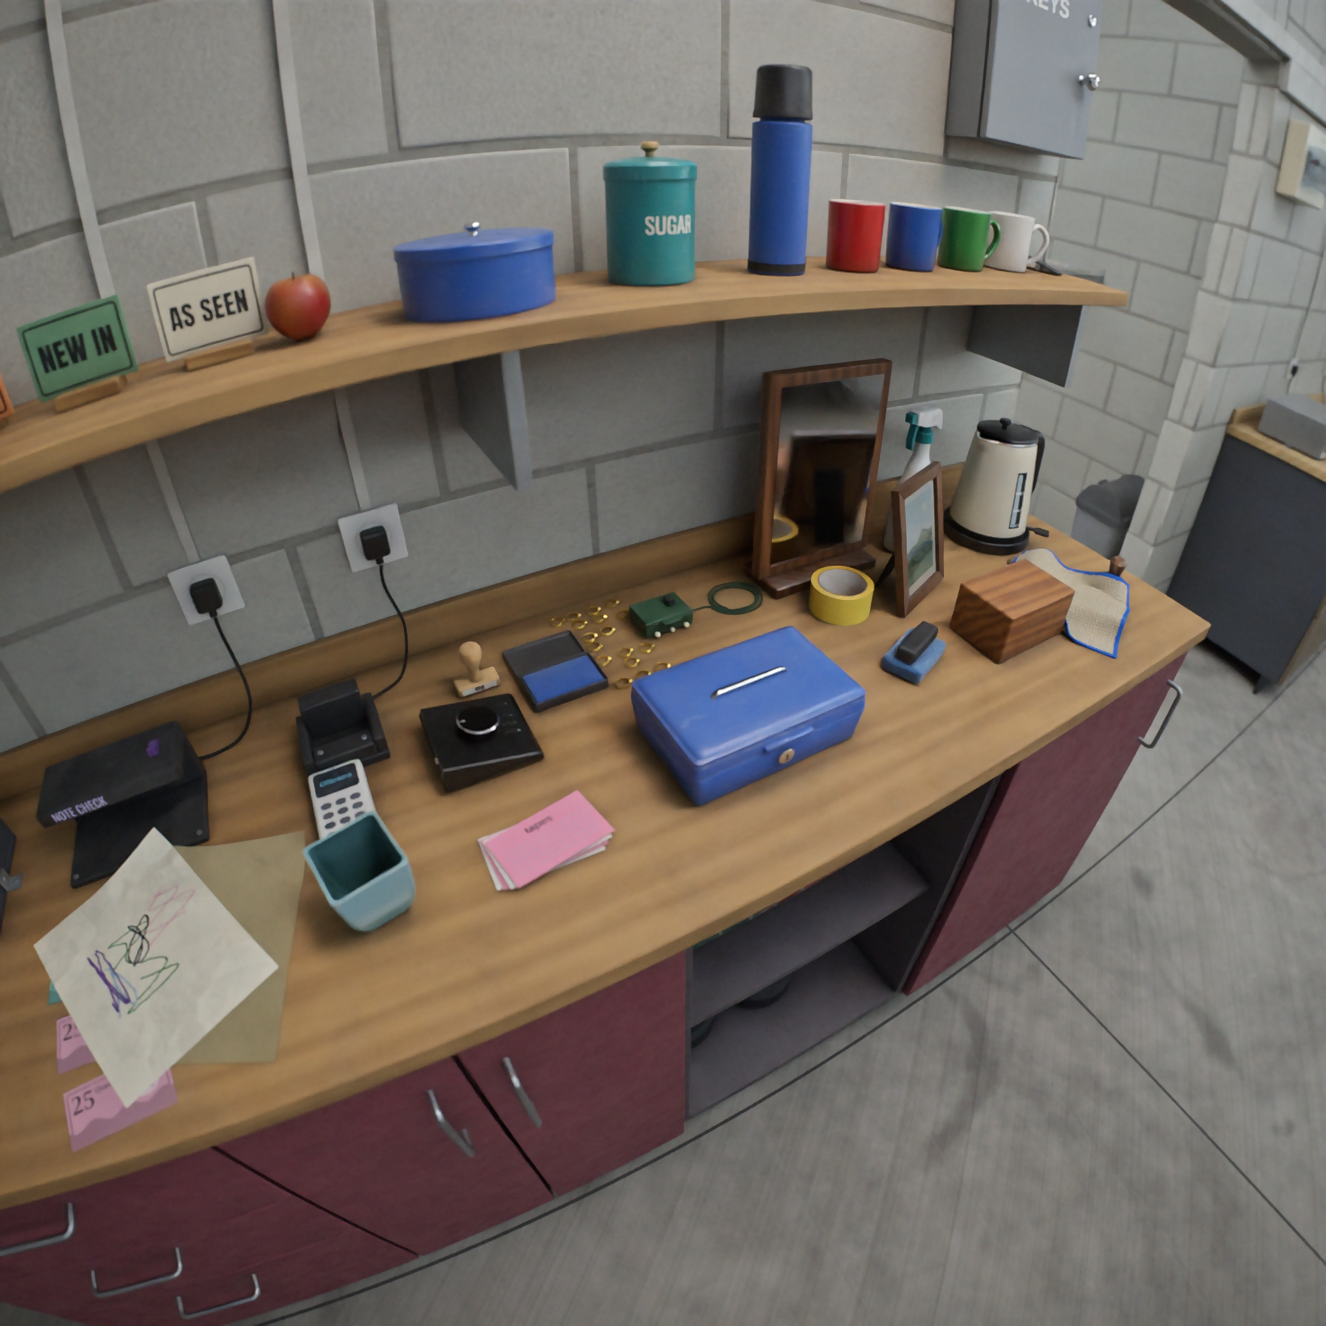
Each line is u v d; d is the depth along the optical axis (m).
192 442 0.741
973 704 0.973
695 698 0.859
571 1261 1.100
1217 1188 1.099
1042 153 1.069
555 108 0.732
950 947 1.382
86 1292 0.598
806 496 1.123
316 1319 0.958
